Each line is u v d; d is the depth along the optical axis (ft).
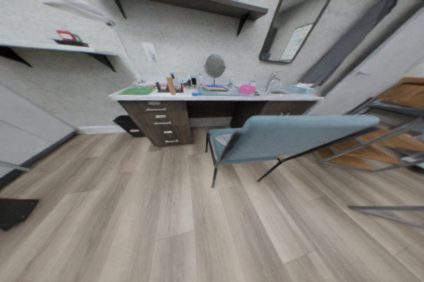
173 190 2.516
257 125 0.651
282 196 2.565
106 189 2.436
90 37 2.151
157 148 3.708
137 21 2.097
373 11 2.467
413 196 2.791
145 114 2.290
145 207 2.186
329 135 0.947
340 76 4.275
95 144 3.674
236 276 1.534
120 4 1.880
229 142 0.806
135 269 1.529
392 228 2.157
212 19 2.271
